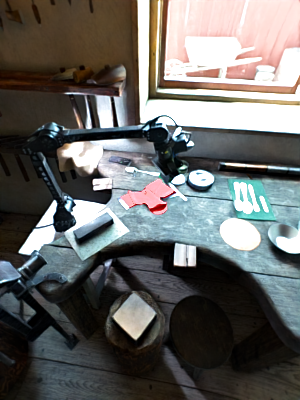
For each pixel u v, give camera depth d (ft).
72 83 3.408
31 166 5.411
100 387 4.158
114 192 3.836
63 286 2.763
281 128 3.940
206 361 3.190
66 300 3.217
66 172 5.381
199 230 3.292
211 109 4.436
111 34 3.245
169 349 4.546
